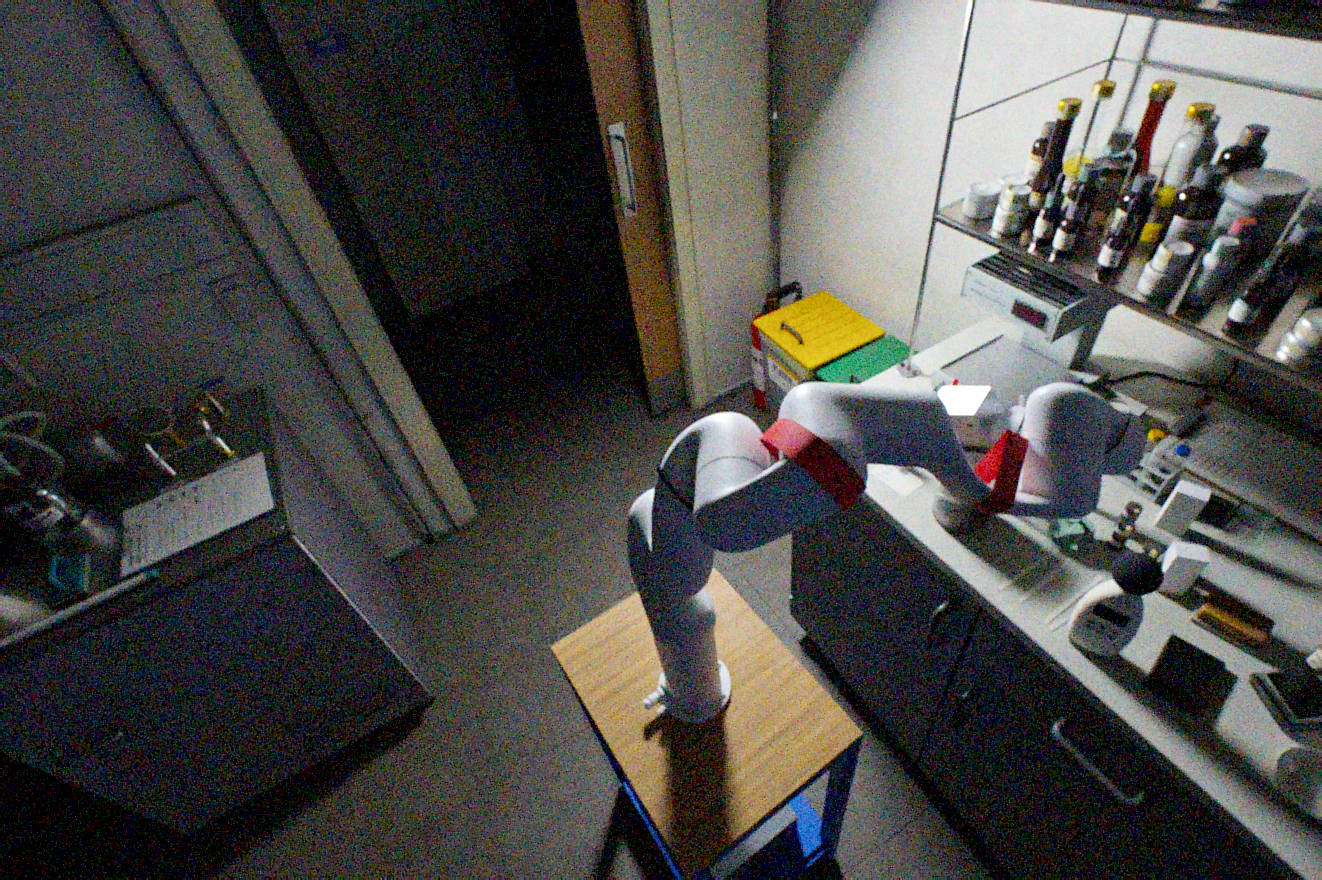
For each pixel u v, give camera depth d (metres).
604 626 1.252
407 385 2.042
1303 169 1.079
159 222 1.468
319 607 1.516
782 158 2.251
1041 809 1.218
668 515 0.785
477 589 2.281
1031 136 1.455
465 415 2.960
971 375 1.353
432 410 3.013
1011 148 1.508
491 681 2.031
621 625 1.249
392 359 1.967
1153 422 1.284
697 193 2.194
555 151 5.109
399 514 2.332
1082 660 0.975
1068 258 1.053
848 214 2.085
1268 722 0.887
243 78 1.423
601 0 1.758
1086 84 1.310
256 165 1.520
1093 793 1.061
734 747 1.068
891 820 1.639
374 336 1.899
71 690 1.316
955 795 1.513
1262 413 1.267
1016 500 0.666
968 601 1.130
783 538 2.280
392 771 1.872
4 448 1.475
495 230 3.384
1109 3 0.822
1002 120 1.497
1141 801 0.938
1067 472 0.662
